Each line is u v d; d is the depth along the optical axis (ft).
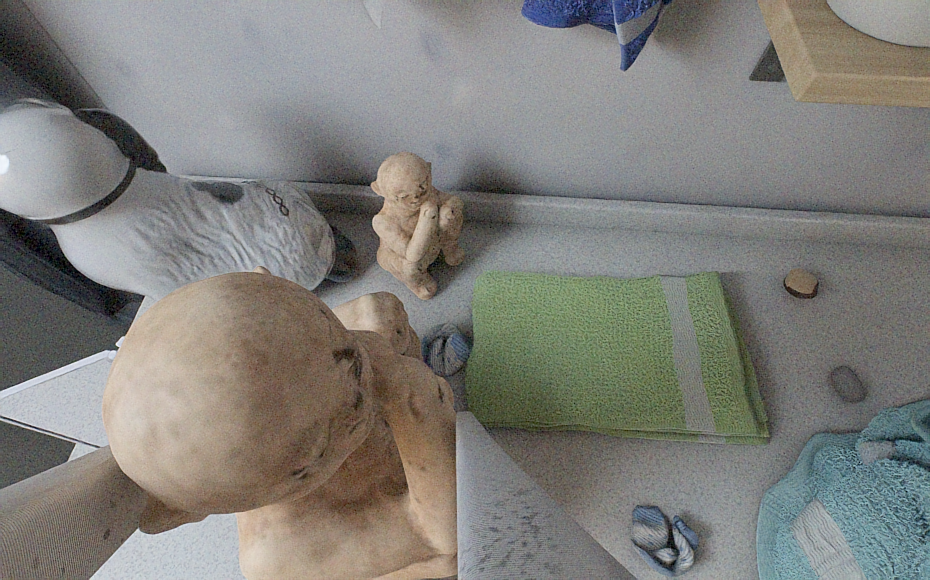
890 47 0.828
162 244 1.125
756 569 1.209
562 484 1.313
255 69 1.366
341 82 1.379
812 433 1.371
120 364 0.258
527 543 0.193
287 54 1.316
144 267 1.135
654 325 1.467
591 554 0.185
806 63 0.819
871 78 0.795
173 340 0.252
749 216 1.614
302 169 1.714
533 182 1.669
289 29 1.251
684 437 1.348
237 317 0.263
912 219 1.597
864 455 1.253
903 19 0.793
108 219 1.029
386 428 0.451
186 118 1.551
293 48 1.298
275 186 1.363
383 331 0.485
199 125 1.572
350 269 1.580
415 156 1.288
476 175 1.664
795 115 1.344
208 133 1.600
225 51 1.324
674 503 1.286
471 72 1.315
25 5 1.255
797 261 1.657
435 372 1.462
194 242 1.182
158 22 1.266
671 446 1.359
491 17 1.177
